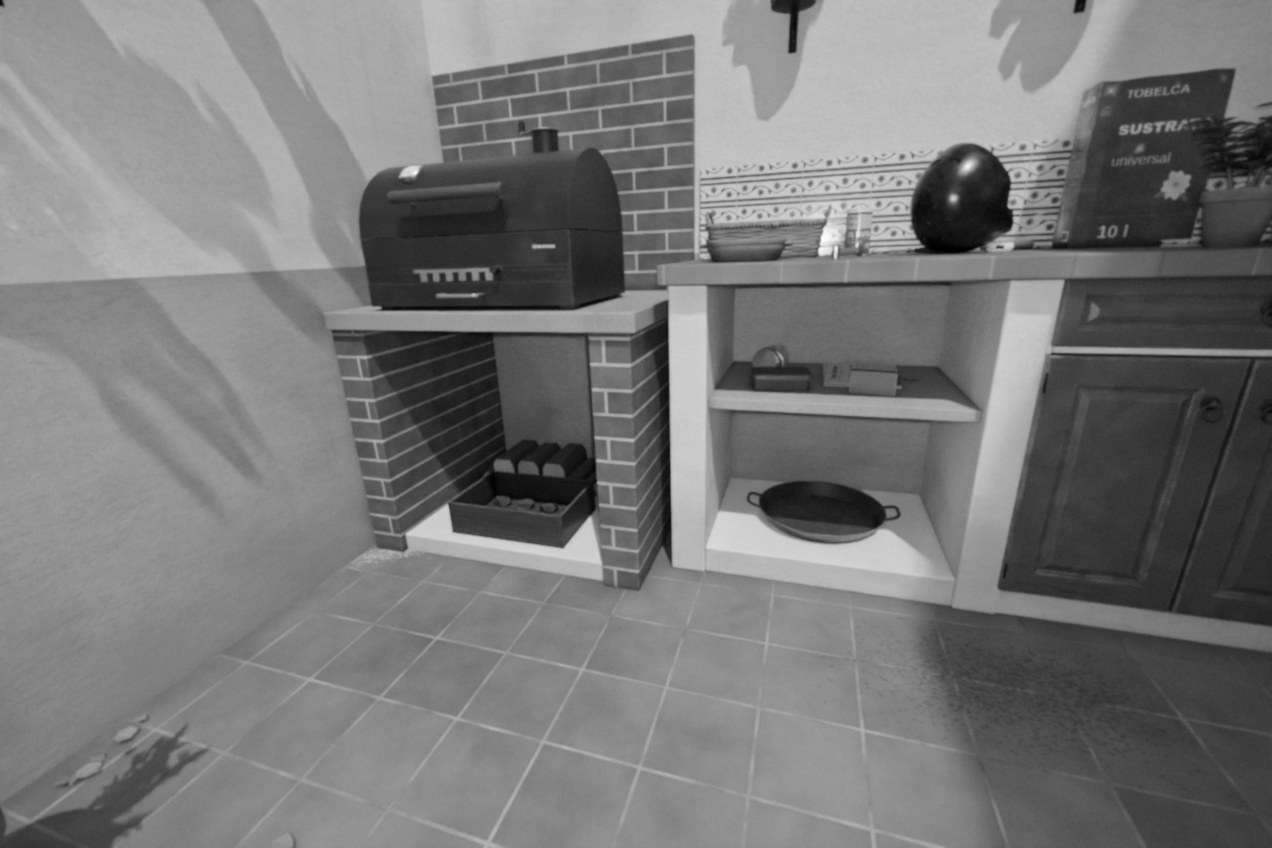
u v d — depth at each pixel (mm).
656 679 1204
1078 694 1123
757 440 1977
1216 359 1060
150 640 1191
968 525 1321
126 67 1085
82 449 1057
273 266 1408
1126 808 898
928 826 882
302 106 1457
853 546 1553
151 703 1190
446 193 1293
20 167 950
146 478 1164
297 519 1524
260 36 1337
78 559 1062
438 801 952
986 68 1455
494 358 2199
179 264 1198
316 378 1553
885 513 1647
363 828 912
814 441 1914
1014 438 1229
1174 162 1279
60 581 1038
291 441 1490
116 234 1087
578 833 891
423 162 1916
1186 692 1118
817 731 1061
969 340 1401
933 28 1463
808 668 1219
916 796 930
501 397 2262
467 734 1083
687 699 1148
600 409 1375
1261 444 1078
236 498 1354
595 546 1643
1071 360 1132
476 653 1304
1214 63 1321
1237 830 859
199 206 1229
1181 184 1287
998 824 881
